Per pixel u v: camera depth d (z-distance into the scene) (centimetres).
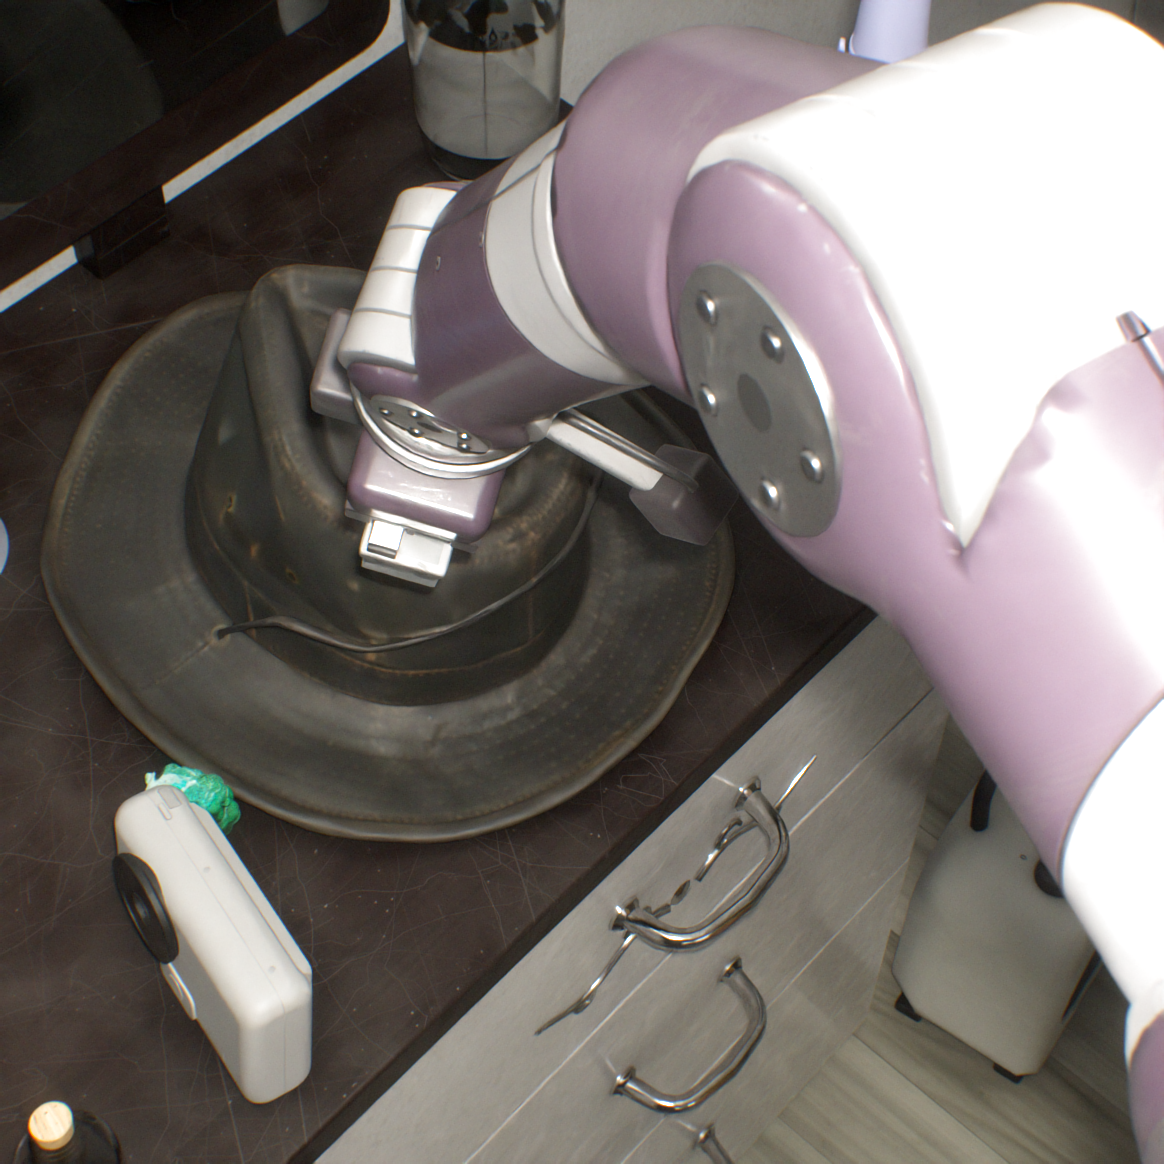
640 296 44.3
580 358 51.9
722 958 134.5
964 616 37.5
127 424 116.1
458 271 56.0
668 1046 136.4
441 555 80.6
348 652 104.6
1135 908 36.3
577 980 115.2
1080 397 36.4
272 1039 91.8
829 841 138.0
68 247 126.3
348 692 106.3
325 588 102.4
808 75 42.7
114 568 111.4
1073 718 36.3
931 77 38.7
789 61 43.8
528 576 102.8
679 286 41.3
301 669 106.6
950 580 37.6
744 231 38.2
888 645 123.6
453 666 105.1
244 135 132.4
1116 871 36.4
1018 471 36.5
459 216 56.8
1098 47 38.7
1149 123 37.8
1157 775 35.5
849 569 39.7
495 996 106.8
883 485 37.5
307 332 105.8
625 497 115.7
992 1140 180.8
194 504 109.9
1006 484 36.6
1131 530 35.9
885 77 39.2
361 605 102.1
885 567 38.6
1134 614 35.7
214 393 109.4
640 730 105.9
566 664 109.7
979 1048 180.3
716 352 40.4
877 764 136.3
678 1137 151.7
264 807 102.9
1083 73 38.4
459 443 66.5
